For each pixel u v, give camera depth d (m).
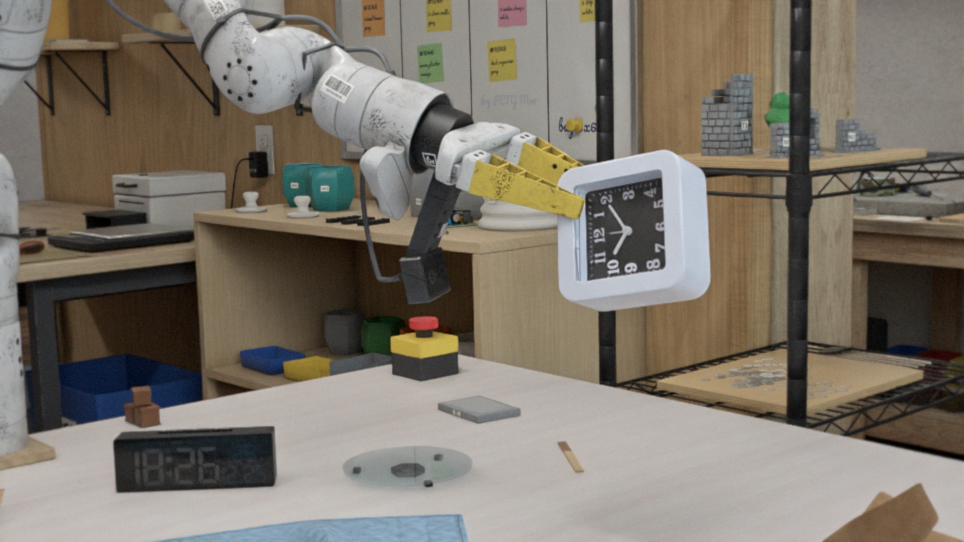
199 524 1.237
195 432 1.350
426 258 1.172
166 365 3.045
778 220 2.202
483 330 2.059
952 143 4.431
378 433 1.545
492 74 2.520
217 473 1.341
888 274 4.665
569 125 2.356
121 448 1.332
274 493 1.326
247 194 2.626
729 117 1.778
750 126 1.807
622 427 1.545
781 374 1.880
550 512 1.246
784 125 1.710
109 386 3.157
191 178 3.066
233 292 2.730
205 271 2.681
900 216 3.939
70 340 4.073
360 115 1.137
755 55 2.103
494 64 2.512
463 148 1.083
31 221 3.404
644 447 1.458
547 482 1.340
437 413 1.632
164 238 2.799
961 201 3.907
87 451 1.499
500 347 2.087
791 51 1.579
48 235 3.055
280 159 3.107
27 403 3.114
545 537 1.178
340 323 2.785
